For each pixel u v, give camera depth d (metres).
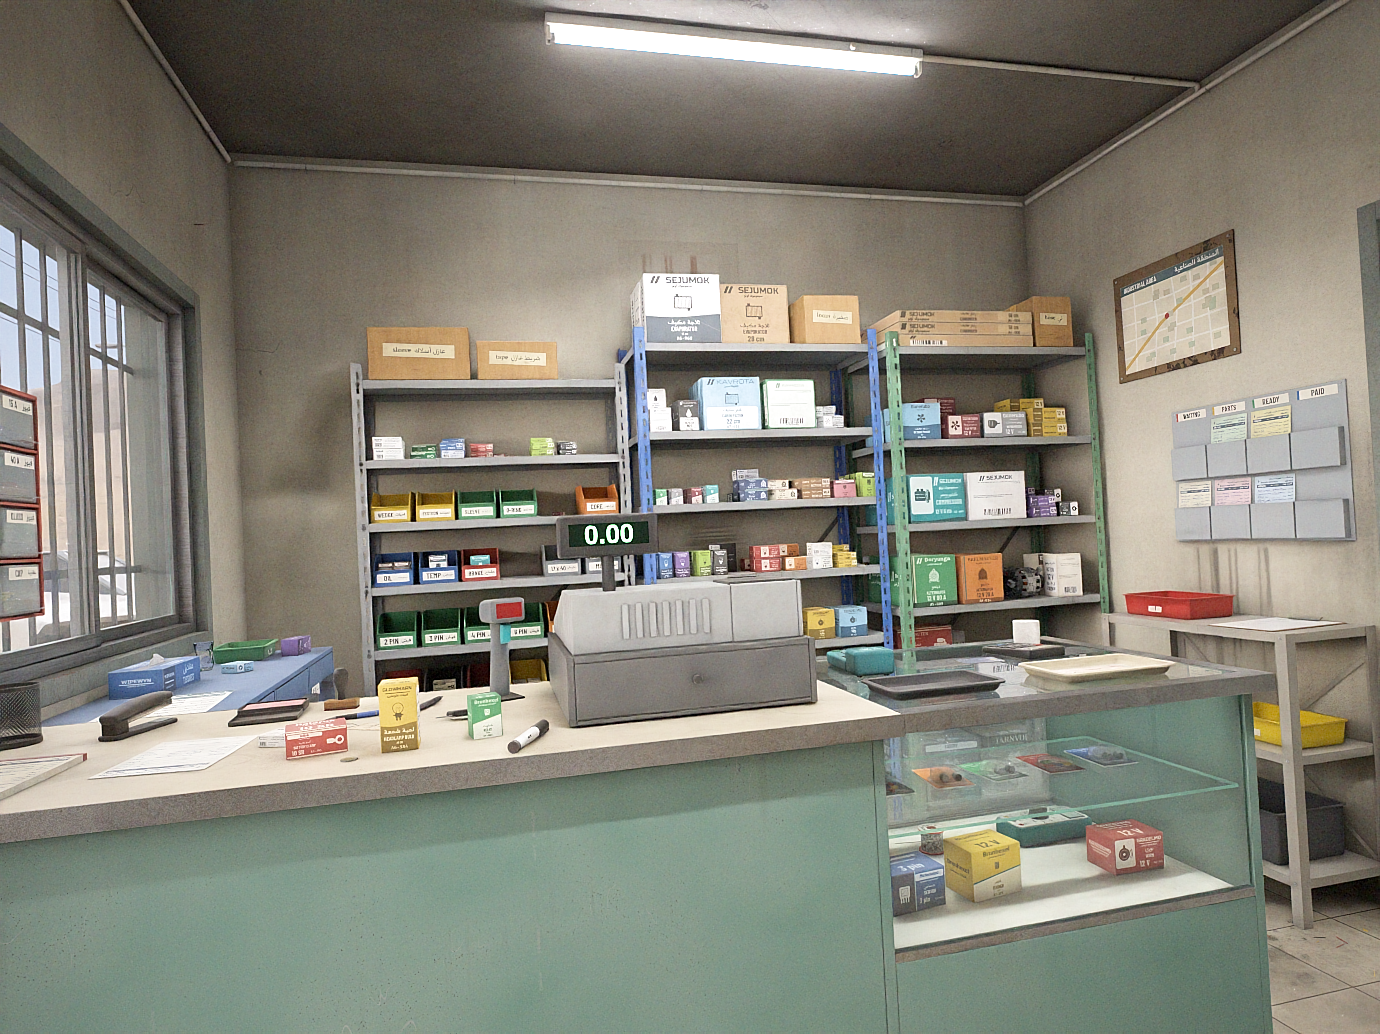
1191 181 3.124
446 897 1.146
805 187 3.803
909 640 3.360
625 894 1.204
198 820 1.076
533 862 1.175
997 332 3.507
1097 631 3.715
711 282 3.265
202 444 2.773
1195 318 3.126
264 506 3.224
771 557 3.296
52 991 1.032
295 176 3.286
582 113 3.071
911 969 1.307
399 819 1.134
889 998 1.297
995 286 4.024
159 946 1.061
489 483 3.429
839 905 1.282
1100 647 1.826
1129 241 3.432
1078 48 2.810
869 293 3.863
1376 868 2.524
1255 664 2.954
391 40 2.574
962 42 2.741
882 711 1.309
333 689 2.787
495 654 1.583
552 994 1.175
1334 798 2.697
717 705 1.348
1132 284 3.417
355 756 1.192
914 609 3.372
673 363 3.598
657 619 1.349
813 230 3.806
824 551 3.349
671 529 3.606
